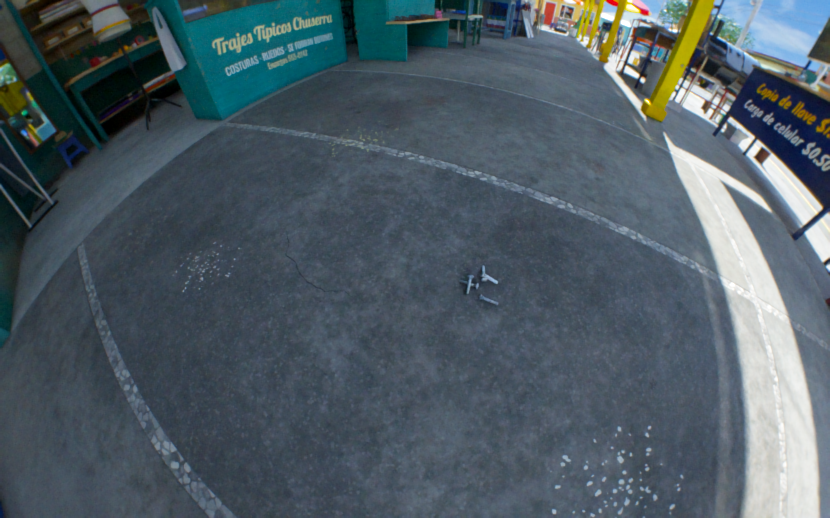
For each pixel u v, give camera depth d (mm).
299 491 290
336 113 1080
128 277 516
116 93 1611
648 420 337
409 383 410
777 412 259
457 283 531
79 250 586
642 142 1070
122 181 888
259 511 259
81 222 699
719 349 397
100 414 282
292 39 1321
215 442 316
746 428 267
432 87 1310
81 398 286
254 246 588
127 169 973
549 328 467
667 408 343
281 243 594
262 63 1235
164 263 551
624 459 302
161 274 528
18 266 503
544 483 300
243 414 355
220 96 1104
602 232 628
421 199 688
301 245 590
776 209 867
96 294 472
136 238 614
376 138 905
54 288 461
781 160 788
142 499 212
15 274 458
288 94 1354
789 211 894
